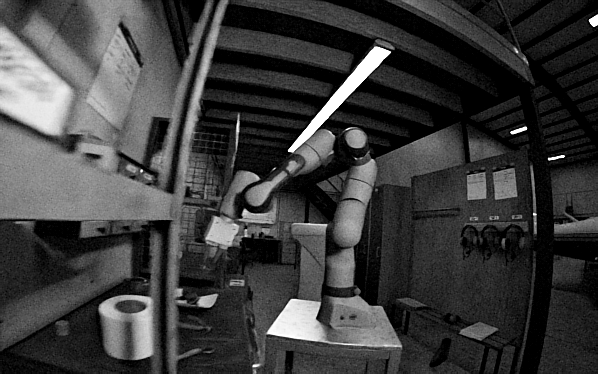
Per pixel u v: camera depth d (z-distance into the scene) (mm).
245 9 1260
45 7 299
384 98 2140
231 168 1246
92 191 96
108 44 592
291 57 1486
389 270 2614
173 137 299
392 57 1602
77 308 530
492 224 1634
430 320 1784
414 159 9783
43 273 414
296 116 2758
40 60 62
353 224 735
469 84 1720
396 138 2942
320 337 644
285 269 6139
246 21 1366
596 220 2726
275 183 757
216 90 2145
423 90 1769
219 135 1361
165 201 228
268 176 760
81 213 88
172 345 241
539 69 5921
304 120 2777
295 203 7863
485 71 1490
